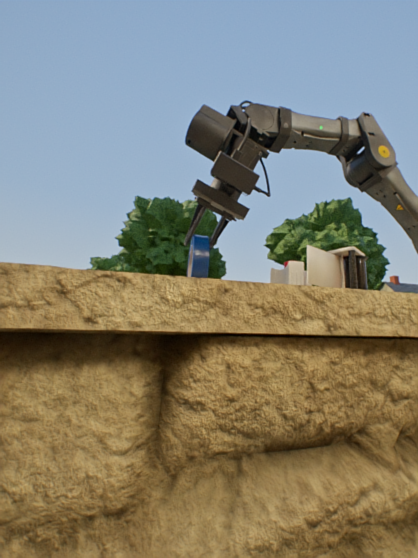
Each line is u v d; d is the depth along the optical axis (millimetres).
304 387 232
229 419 214
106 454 183
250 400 219
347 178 565
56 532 172
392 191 516
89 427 185
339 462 235
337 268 351
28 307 176
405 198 517
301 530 196
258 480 215
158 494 194
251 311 217
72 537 171
